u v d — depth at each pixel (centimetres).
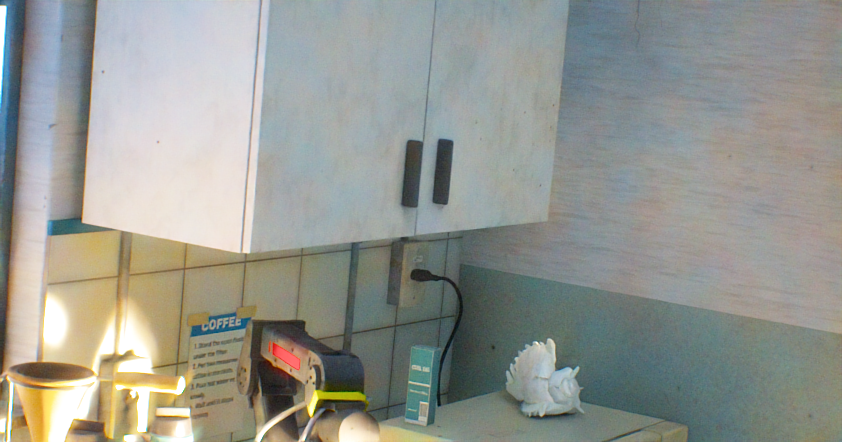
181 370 312.4
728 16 343.1
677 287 351.5
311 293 338.2
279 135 270.5
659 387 354.6
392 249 356.2
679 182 350.1
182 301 310.1
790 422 341.1
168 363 309.5
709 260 347.8
